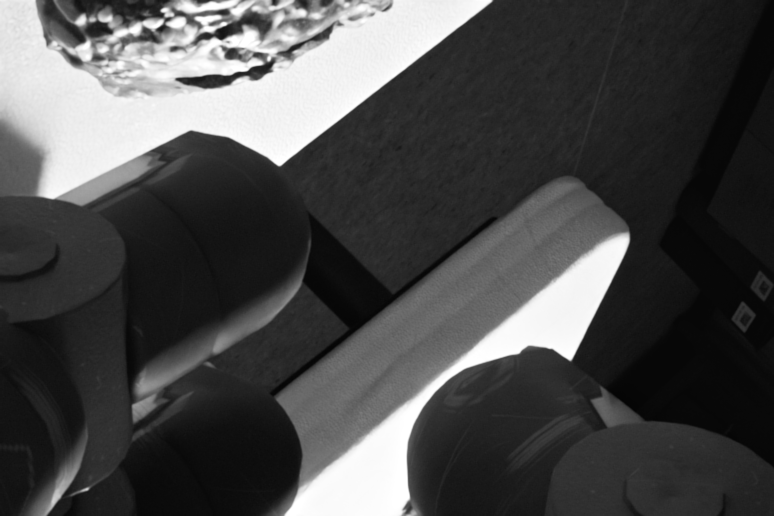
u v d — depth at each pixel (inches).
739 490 7.02
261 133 18.18
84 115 15.04
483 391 7.57
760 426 237.43
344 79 18.76
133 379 6.44
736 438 246.01
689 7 123.07
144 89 14.01
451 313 33.42
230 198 6.72
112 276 6.10
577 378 7.72
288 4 12.71
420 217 112.32
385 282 117.16
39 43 13.61
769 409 222.19
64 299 5.97
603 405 7.55
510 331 34.17
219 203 6.68
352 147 94.11
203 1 12.32
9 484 5.56
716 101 151.41
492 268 33.97
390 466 35.14
